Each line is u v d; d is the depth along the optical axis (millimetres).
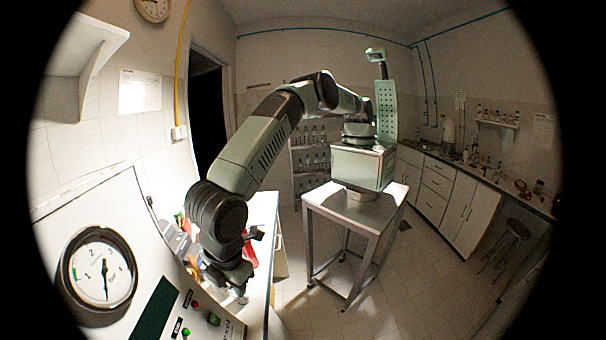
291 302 902
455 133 1235
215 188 181
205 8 638
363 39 1604
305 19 1501
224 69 1547
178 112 717
